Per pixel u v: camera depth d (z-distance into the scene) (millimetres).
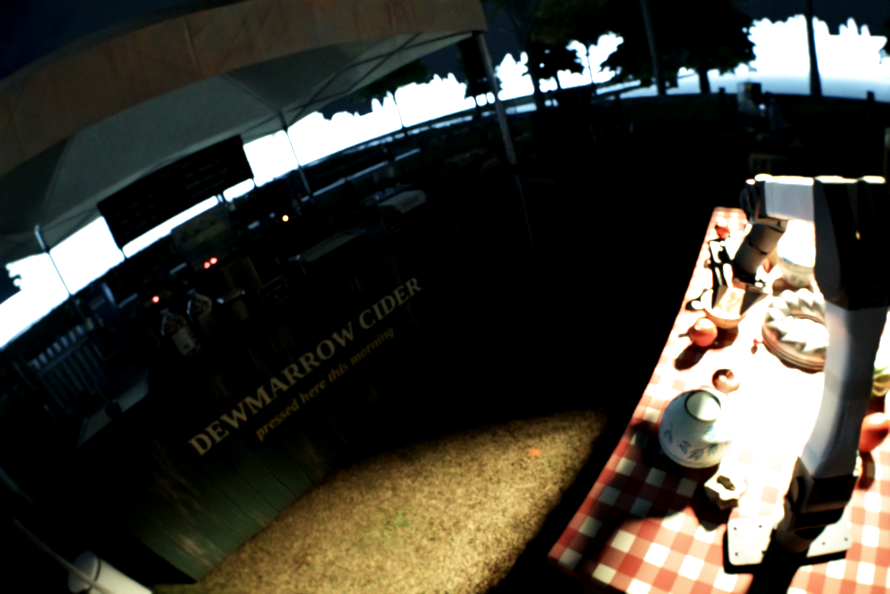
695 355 670
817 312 594
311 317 1577
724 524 372
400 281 1918
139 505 1011
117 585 903
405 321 1980
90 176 2134
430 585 1133
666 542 389
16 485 1296
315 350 1611
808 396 469
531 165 6314
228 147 3228
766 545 308
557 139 8288
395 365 1971
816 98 2940
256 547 1383
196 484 1214
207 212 2870
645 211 3568
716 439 424
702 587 311
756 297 547
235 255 3118
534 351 2212
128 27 1228
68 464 801
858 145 3379
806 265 649
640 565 375
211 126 2985
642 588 345
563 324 2346
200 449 1232
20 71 661
